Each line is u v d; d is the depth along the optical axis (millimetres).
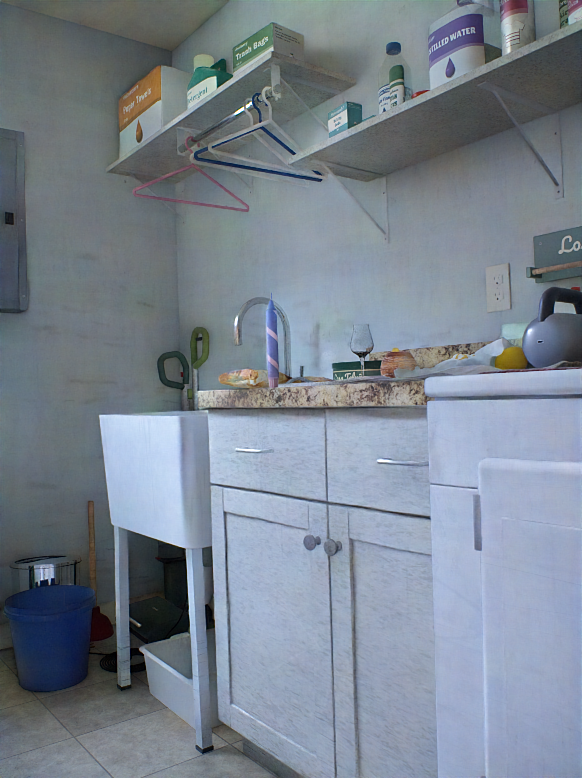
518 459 713
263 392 1479
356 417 1285
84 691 2142
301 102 2056
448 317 1838
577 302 1201
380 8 2012
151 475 1881
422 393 1122
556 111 1561
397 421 1202
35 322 2652
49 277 2690
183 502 1754
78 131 2775
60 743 1812
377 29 2024
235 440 1617
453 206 1816
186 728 1882
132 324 2895
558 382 692
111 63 2867
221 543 1676
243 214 2607
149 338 2940
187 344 2969
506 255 1689
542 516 680
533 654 686
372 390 1214
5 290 2481
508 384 739
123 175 2888
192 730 1869
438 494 827
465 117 1592
